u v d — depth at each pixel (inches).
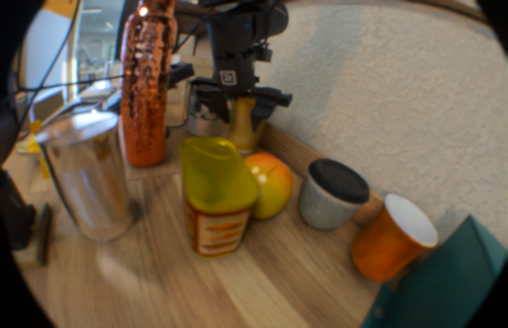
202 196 4.08
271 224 7.77
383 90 7.72
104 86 23.86
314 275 5.64
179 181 8.60
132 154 7.89
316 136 12.05
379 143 8.44
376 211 8.22
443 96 4.97
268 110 9.09
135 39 5.02
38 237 2.07
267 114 8.90
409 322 2.30
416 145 6.65
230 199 4.29
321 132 11.67
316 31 10.36
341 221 6.85
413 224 5.52
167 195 7.45
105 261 3.55
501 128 2.37
